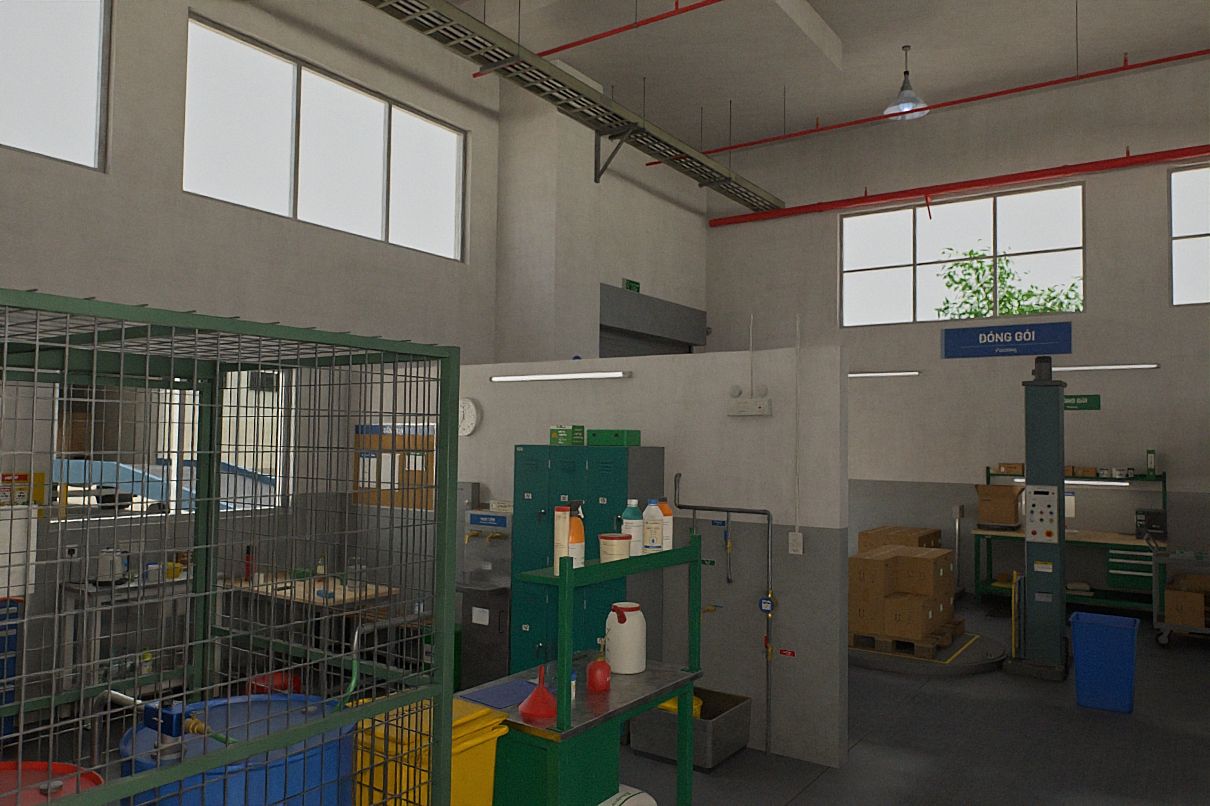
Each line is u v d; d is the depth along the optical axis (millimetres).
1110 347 9870
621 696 3265
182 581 5724
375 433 7141
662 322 11277
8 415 5311
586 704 3161
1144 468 9631
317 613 6916
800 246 12083
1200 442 9346
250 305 6683
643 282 11465
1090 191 10053
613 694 3290
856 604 7334
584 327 8983
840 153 11807
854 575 7354
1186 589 7968
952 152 10961
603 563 3063
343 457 7390
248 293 6670
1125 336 9790
